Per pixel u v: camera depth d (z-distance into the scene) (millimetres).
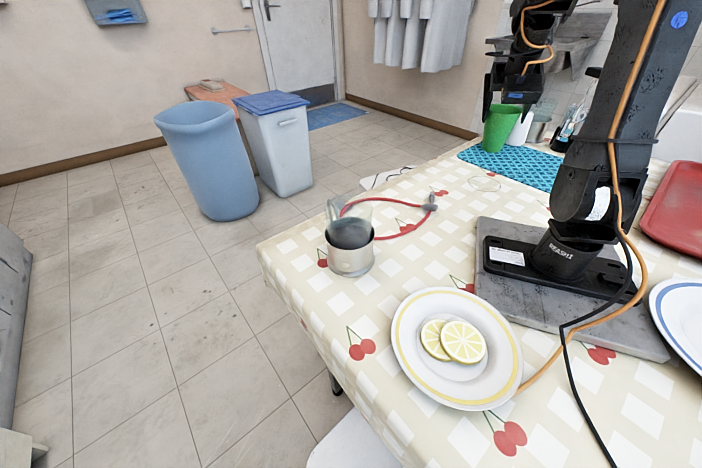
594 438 251
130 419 894
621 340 305
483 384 274
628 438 250
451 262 420
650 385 284
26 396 952
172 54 2320
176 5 2186
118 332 1132
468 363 289
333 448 468
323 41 3103
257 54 2735
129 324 1159
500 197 552
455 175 623
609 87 274
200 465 802
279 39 2798
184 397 941
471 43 2187
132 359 1045
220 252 1483
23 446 749
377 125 2921
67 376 1001
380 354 313
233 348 1071
